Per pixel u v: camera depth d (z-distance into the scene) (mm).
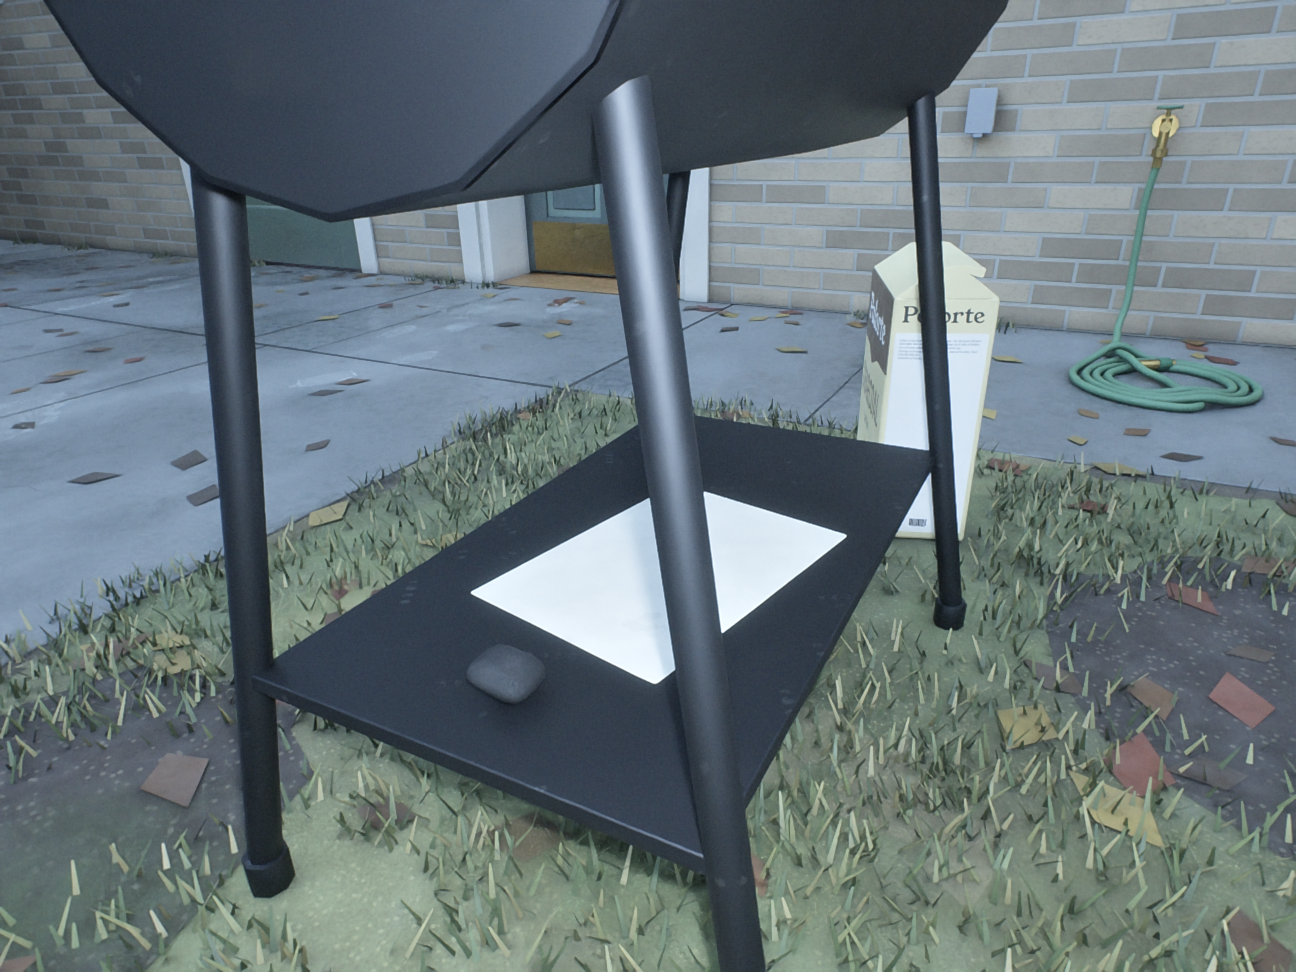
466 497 1482
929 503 1268
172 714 951
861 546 791
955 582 1048
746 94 460
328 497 1493
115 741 913
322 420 1880
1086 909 699
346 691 606
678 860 475
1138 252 2278
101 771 871
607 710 580
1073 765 837
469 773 541
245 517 570
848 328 2575
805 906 705
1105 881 724
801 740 886
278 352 2447
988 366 1173
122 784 853
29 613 1159
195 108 406
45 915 716
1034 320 2514
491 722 571
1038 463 1569
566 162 395
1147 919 664
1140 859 734
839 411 1863
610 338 2525
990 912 698
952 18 686
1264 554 1222
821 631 663
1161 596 1112
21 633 1114
